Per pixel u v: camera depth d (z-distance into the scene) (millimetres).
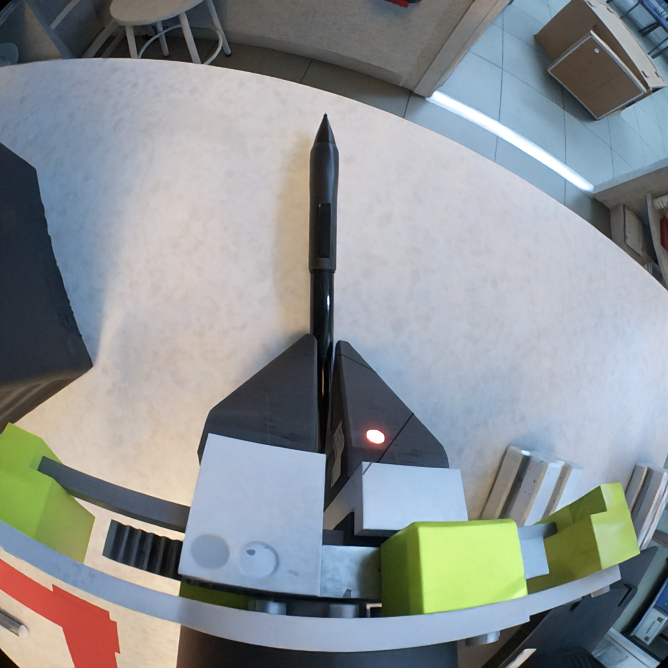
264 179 129
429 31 778
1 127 101
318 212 122
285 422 80
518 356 149
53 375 86
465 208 144
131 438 120
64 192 113
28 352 76
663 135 1494
